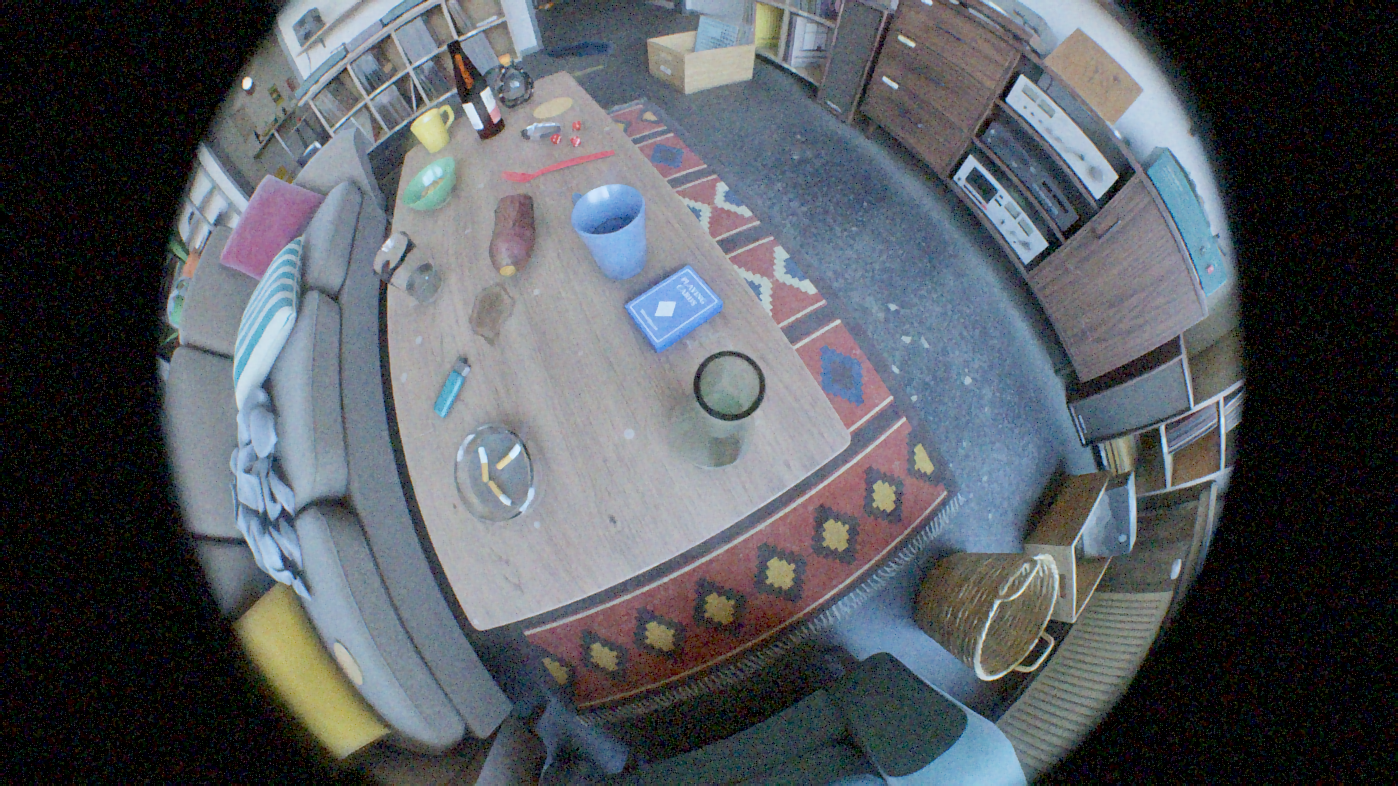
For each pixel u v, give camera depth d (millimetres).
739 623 592
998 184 735
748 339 373
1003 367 817
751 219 966
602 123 526
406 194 416
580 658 541
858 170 1092
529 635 552
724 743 357
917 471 711
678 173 1038
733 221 961
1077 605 329
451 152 527
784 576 632
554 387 350
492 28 1226
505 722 319
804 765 216
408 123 1285
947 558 619
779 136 1146
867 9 688
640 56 1484
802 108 1251
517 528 294
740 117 1192
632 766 348
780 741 310
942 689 453
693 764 308
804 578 629
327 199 538
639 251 362
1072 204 509
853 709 314
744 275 893
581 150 495
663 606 606
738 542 662
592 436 333
